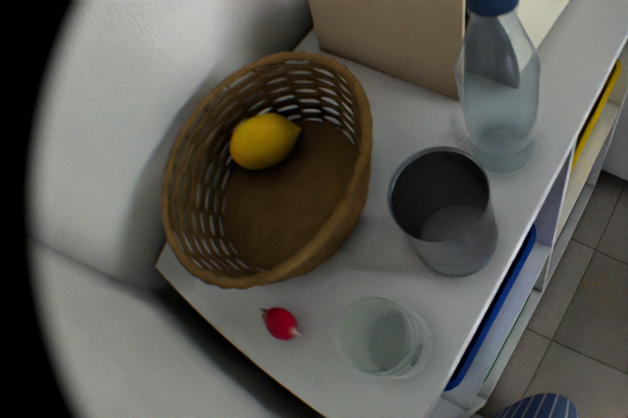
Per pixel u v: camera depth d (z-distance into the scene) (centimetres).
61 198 24.9
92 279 28.9
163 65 33.4
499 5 24.9
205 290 39.6
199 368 34.0
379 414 35.8
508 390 121.6
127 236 36.1
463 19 38.2
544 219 76.2
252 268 39.7
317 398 36.1
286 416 38.9
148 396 21.3
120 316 28.5
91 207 29.5
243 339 37.9
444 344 38.2
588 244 137.1
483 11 25.3
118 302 30.6
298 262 31.9
